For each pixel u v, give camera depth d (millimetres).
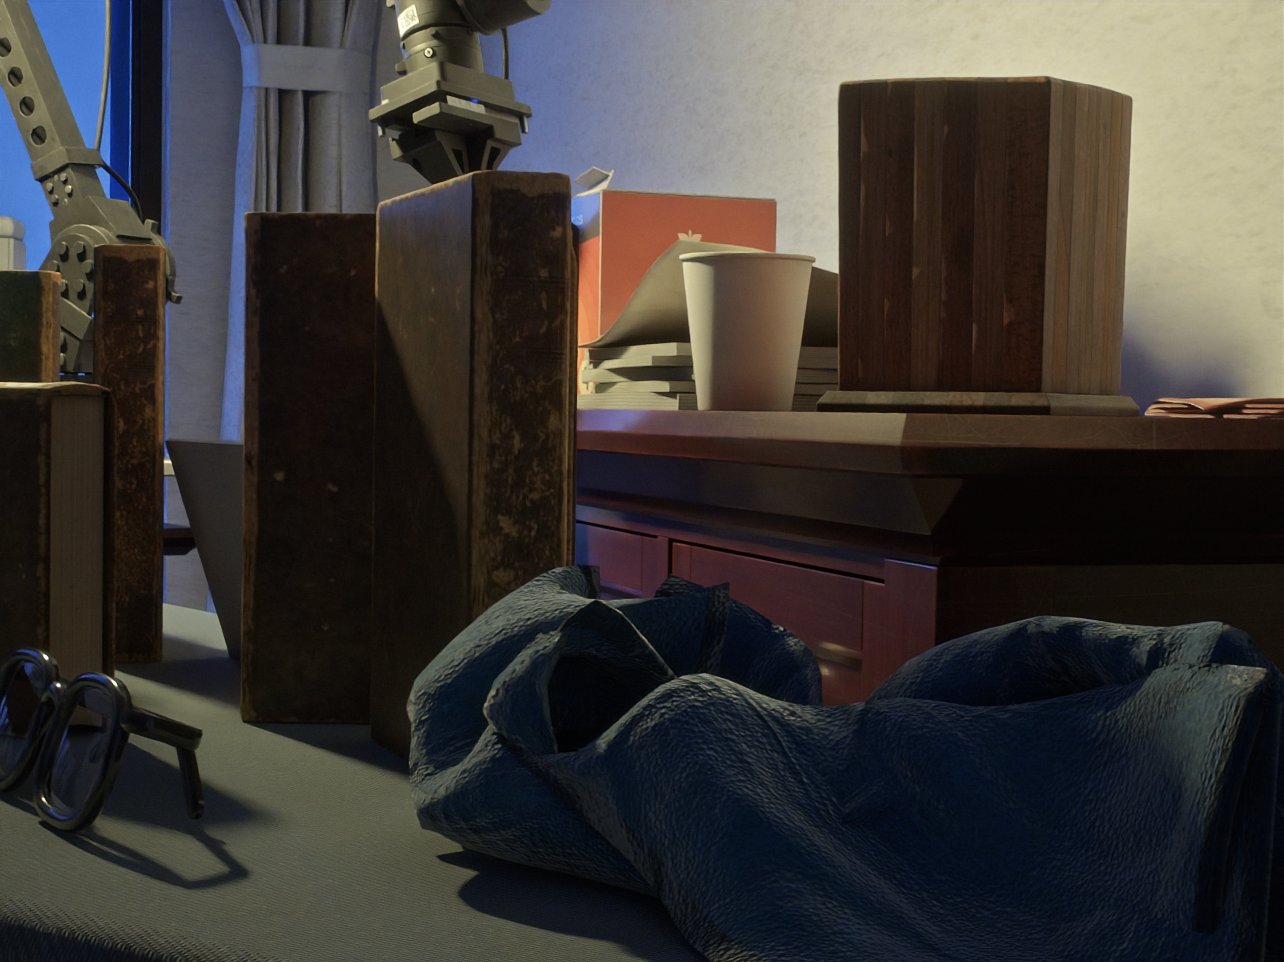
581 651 520
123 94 4148
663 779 467
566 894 505
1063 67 1858
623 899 501
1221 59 1626
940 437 953
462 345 632
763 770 466
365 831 576
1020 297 1069
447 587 646
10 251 2760
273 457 766
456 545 637
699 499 1284
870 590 1078
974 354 1083
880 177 1106
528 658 511
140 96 4142
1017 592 1004
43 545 714
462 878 520
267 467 766
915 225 1097
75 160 1758
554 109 3434
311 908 487
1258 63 1580
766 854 446
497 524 623
